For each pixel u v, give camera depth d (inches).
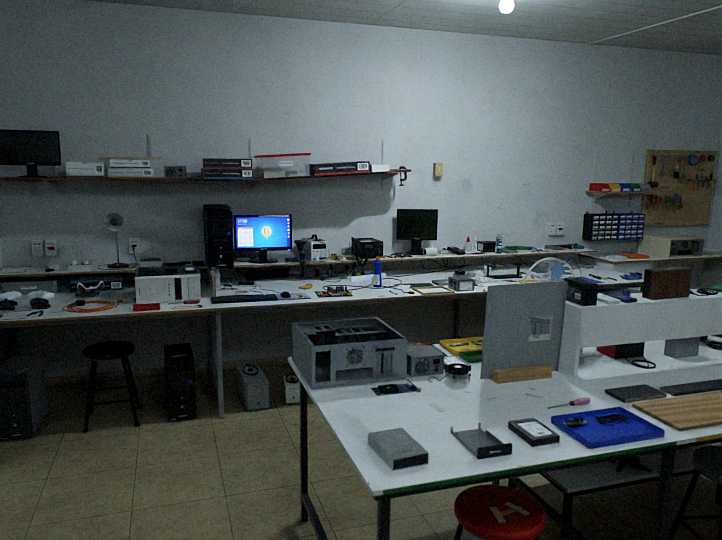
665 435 78.23
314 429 150.67
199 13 173.46
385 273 189.95
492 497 84.73
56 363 177.61
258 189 187.27
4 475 127.09
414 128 199.78
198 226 183.55
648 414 84.42
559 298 98.20
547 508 106.44
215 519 112.13
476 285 177.78
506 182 213.98
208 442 143.06
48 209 169.98
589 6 165.12
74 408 162.03
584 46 214.39
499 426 80.42
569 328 100.97
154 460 134.14
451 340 117.32
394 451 70.01
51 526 109.47
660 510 81.30
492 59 204.25
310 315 199.64
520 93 209.71
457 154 206.23
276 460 134.70
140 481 125.24
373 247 189.63
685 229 243.06
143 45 170.37
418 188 203.89
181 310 145.63
